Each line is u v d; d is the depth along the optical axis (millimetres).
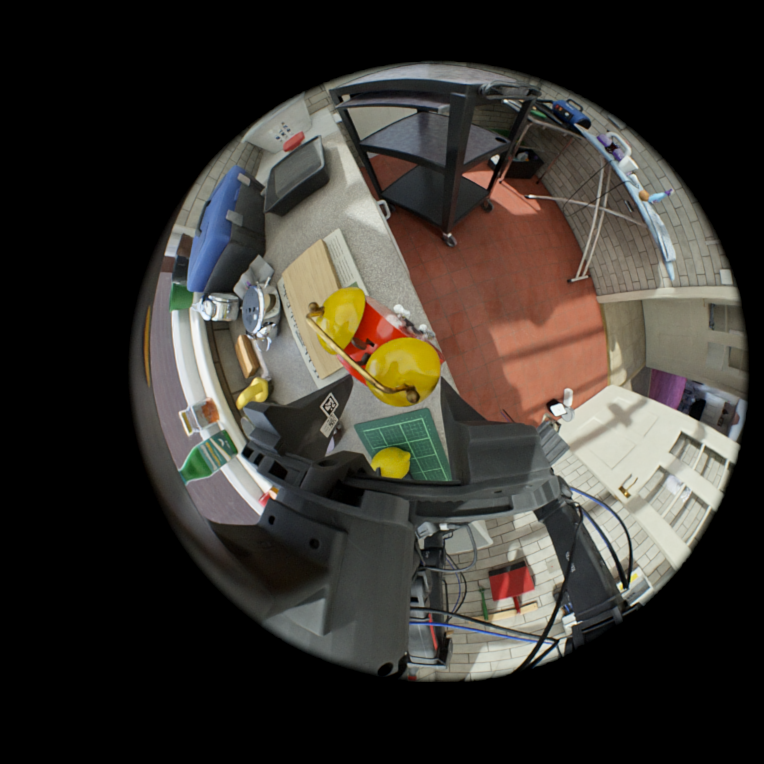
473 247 1001
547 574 334
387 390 81
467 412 79
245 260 167
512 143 247
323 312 92
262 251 193
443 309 1118
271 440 52
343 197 193
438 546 309
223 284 153
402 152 291
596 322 1133
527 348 1194
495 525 834
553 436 291
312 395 87
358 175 176
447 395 95
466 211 759
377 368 97
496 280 1067
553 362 1225
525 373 1243
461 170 343
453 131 150
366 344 109
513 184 803
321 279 217
